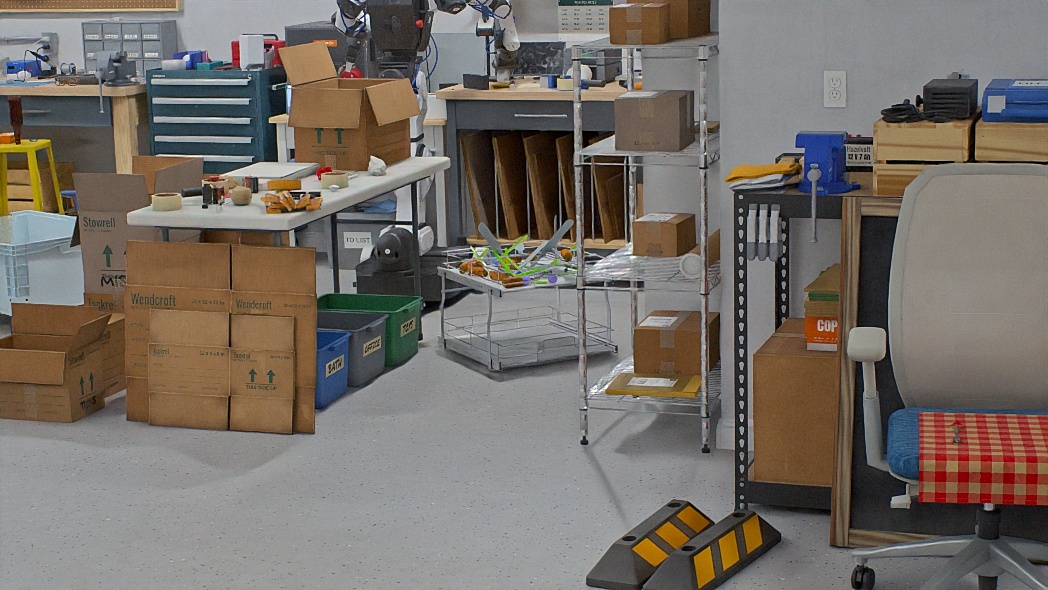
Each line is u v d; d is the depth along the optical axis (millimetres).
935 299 4941
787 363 5525
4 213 9744
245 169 7400
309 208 6590
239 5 9919
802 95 6001
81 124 9695
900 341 4917
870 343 4673
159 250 6728
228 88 9498
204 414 6683
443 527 5582
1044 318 4879
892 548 4900
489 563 5270
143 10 10065
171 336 6710
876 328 4830
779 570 5156
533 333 7865
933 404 4963
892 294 4941
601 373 7326
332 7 9755
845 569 5151
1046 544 4808
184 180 7527
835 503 5309
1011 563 4685
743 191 5474
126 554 5425
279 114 9655
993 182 4965
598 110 8650
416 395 7075
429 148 9095
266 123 9523
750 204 5450
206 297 6679
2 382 6878
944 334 4924
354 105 7457
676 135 6149
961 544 4802
